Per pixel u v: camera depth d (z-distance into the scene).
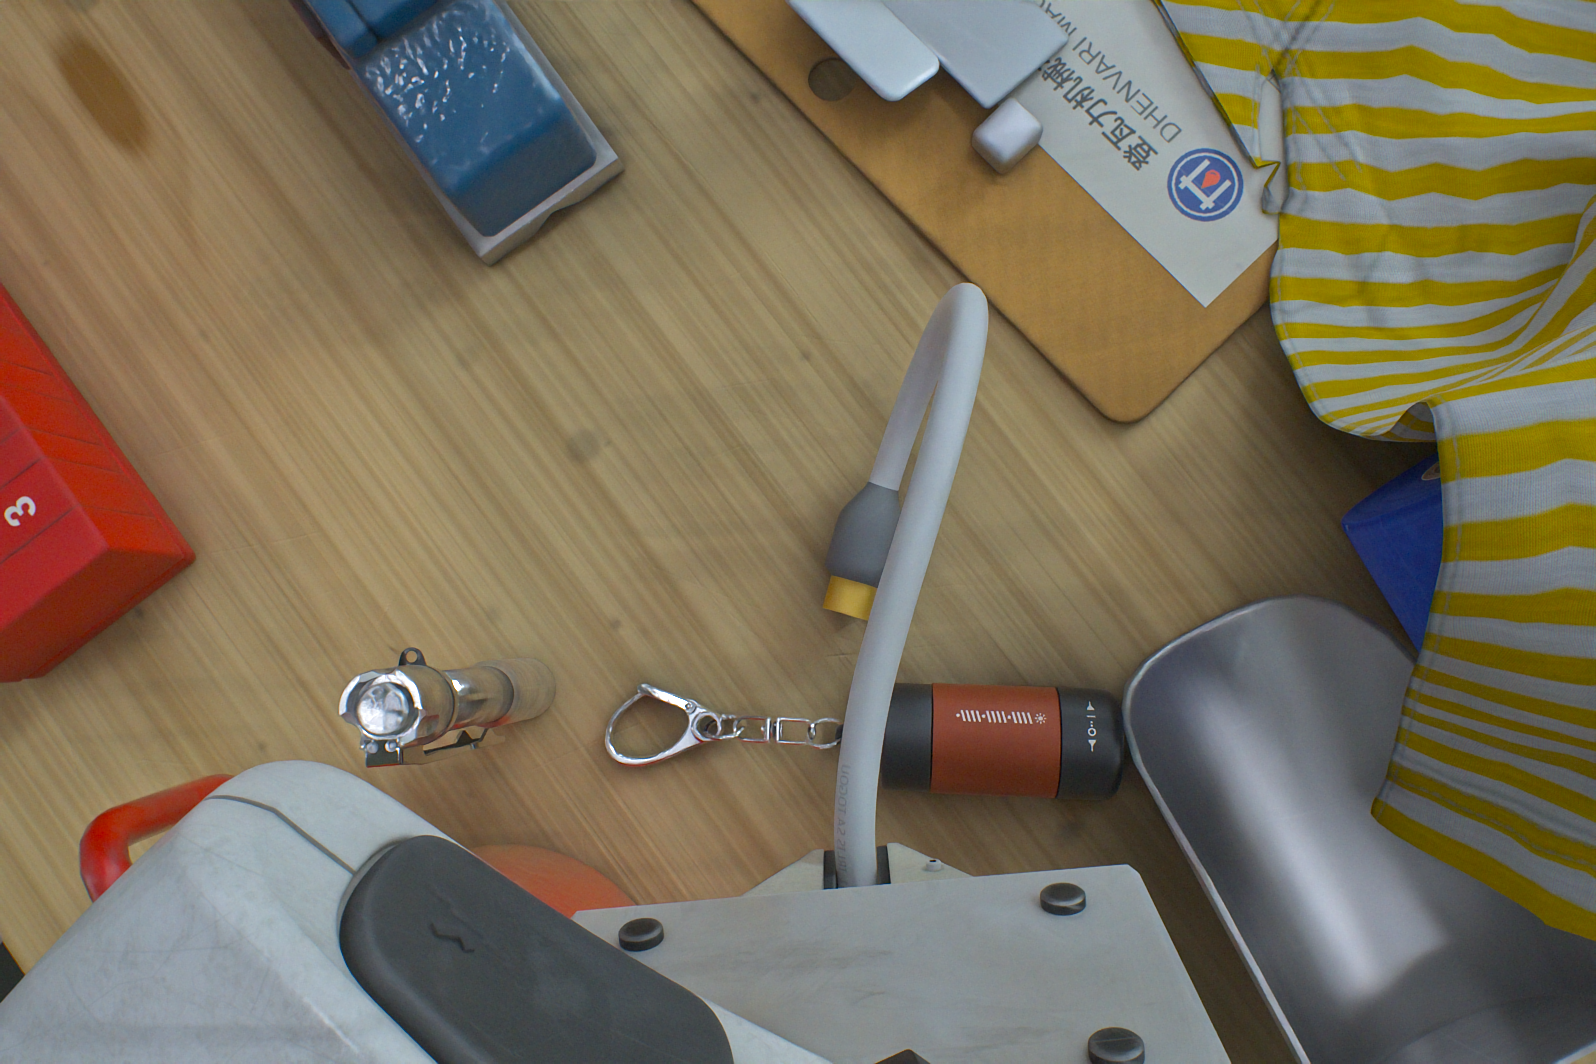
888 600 0.233
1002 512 0.325
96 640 0.334
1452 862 0.287
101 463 0.321
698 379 0.332
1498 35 0.321
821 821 0.321
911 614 0.235
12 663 0.314
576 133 0.317
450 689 0.250
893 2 0.327
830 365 0.330
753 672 0.325
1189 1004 0.154
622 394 0.333
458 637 0.330
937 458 0.236
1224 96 0.324
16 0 0.351
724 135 0.337
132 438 0.339
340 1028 0.080
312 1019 0.080
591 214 0.337
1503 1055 0.282
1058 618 0.322
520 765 0.326
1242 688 0.317
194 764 0.330
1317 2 0.326
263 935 0.081
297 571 0.333
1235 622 0.317
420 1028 0.082
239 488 0.336
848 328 0.331
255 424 0.337
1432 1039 0.303
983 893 0.184
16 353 0.321
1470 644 0.226
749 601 0.326
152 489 0.337
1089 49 0.330
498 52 0.307
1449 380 0.281
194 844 0.085
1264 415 0.323
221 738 0.331
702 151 0.337
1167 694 0.315
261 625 0.333
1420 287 0.321
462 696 0.260
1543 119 0.316
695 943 0.178
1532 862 0.274
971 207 0.329
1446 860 0.288
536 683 0.310
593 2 0.342
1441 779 0.280
